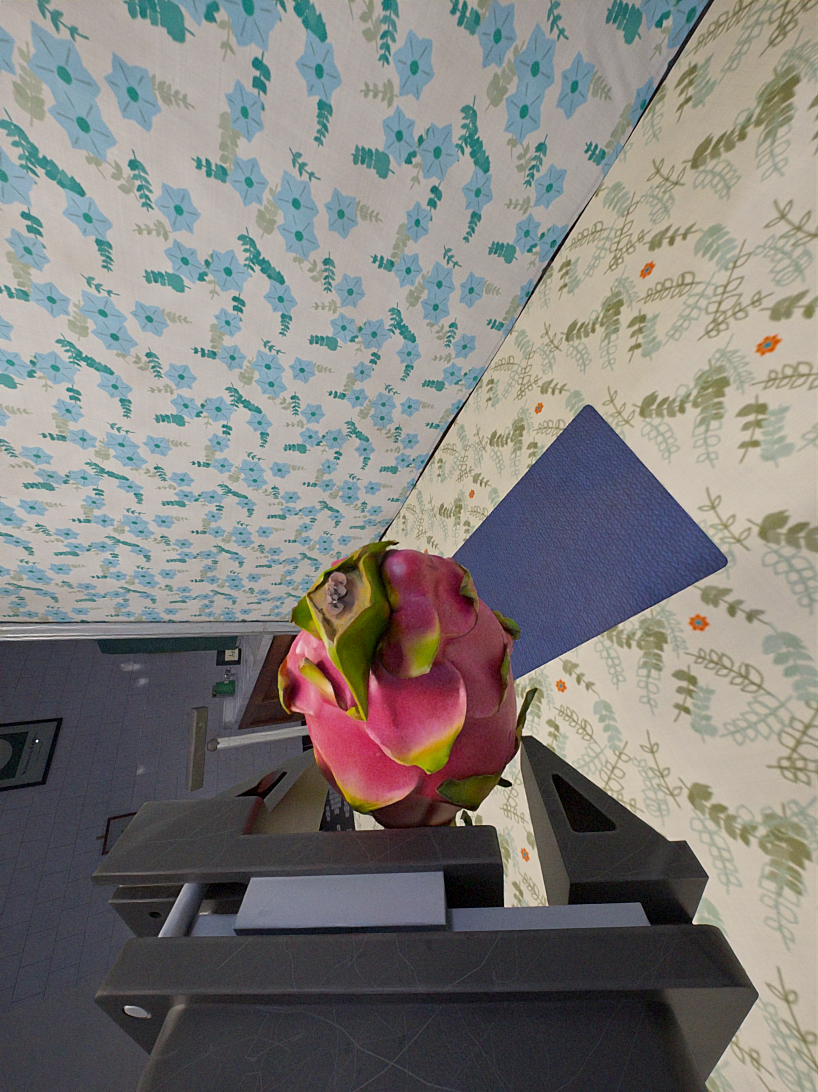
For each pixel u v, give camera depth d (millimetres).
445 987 53
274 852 74
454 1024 52
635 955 54
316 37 280
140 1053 2214
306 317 433
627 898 85
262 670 1649
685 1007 53
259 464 587
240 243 363
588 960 54
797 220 249
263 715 2363
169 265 366
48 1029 2121
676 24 314
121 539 653
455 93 317
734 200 282
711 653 277
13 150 286
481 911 67
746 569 262
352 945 59
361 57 292
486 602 502
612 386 363
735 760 260
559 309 428
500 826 455
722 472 279
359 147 332
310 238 372
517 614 450
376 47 289
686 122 317
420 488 692
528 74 315
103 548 664
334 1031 53
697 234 304
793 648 238
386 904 66
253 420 531
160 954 61
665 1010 52
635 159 356
